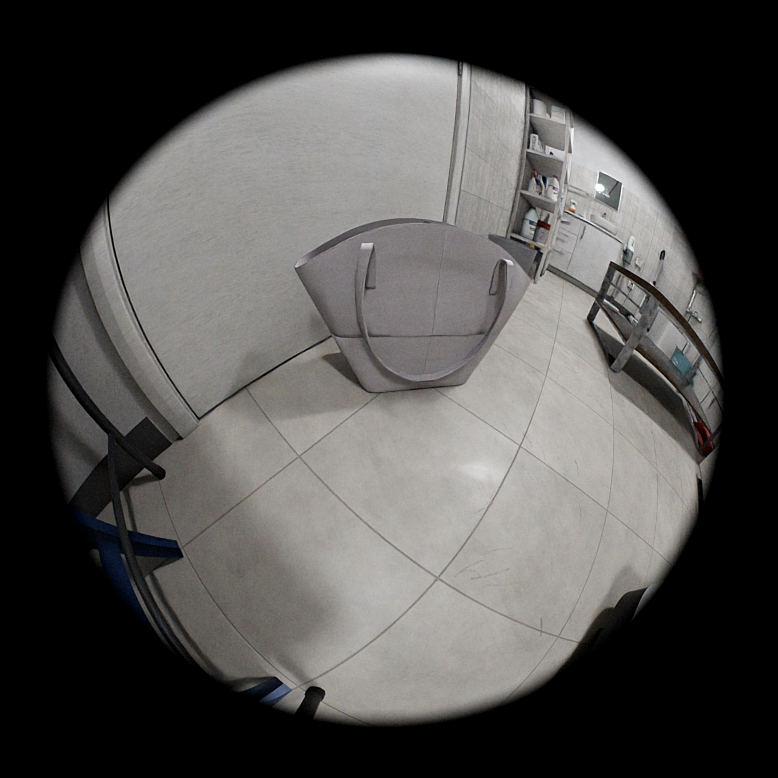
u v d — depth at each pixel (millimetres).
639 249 953
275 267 362
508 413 460
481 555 265
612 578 163
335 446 389
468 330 402
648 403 529
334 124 204
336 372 512
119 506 107
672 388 680
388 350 406
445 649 156
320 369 516
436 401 472
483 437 417
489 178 645
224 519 269
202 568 198
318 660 134
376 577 245
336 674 118
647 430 427
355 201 384
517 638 146
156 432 295
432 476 361
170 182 106
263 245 314
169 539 196
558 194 727
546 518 296
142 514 214
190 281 245
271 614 179
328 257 281
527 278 350
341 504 320
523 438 416
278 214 293
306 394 463
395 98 193
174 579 159
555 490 332
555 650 97
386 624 192
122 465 224
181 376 313
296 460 363
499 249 302
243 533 261
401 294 340
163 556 152
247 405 431
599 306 832
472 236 284
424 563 261
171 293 227
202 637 99
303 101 125
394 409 452
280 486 327
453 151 426
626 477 324
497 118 361
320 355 550
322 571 244
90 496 128
